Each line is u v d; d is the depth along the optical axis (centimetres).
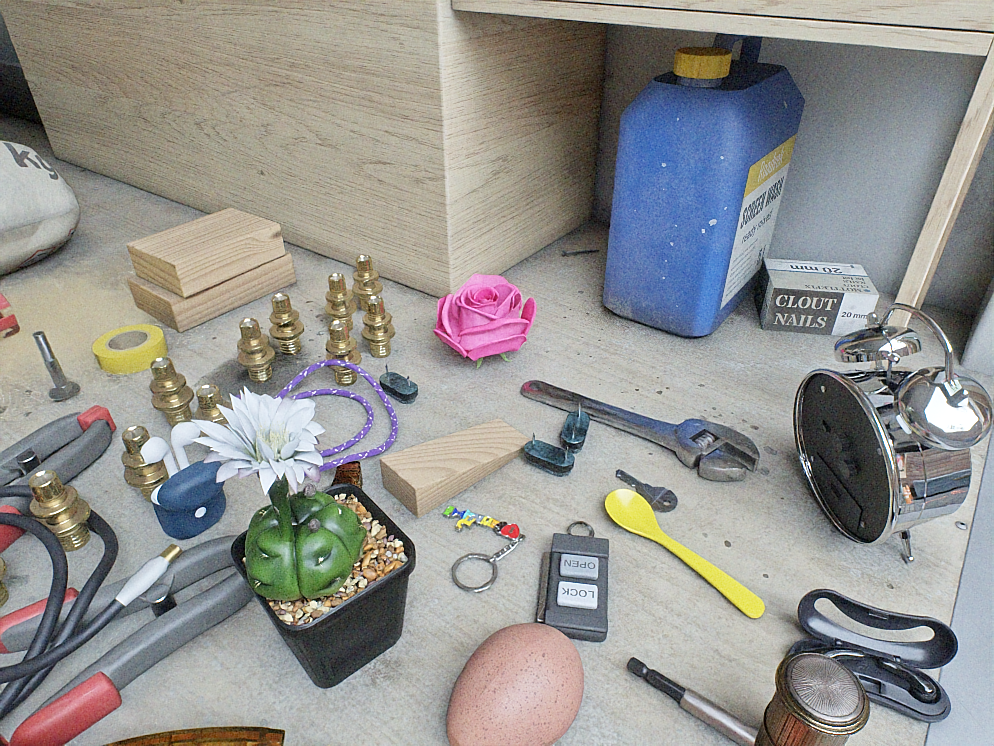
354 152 73.0
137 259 70.1
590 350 66.8
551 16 54.1
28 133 133.7
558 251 86.4
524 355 66.1
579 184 88.8
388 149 69.7
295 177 81.2
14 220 74.9
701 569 43.8
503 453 52.5
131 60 90.7
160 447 42.5
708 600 42.6
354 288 72.4
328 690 37.7
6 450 51.2
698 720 36.2
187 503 43.2
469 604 42.4
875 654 38.4
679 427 54.6
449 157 66.0
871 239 75.2
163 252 68.2
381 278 80.2
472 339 61.5
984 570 44.3
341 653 36.2
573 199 88.8
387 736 35.6
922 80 65.9
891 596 42.8
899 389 39.3
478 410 58.9
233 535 44.0
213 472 44.1
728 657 39.3
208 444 28.9
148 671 38.7
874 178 72.3
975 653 39.4
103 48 93.5
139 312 73.1
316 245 85.0
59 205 78.4
